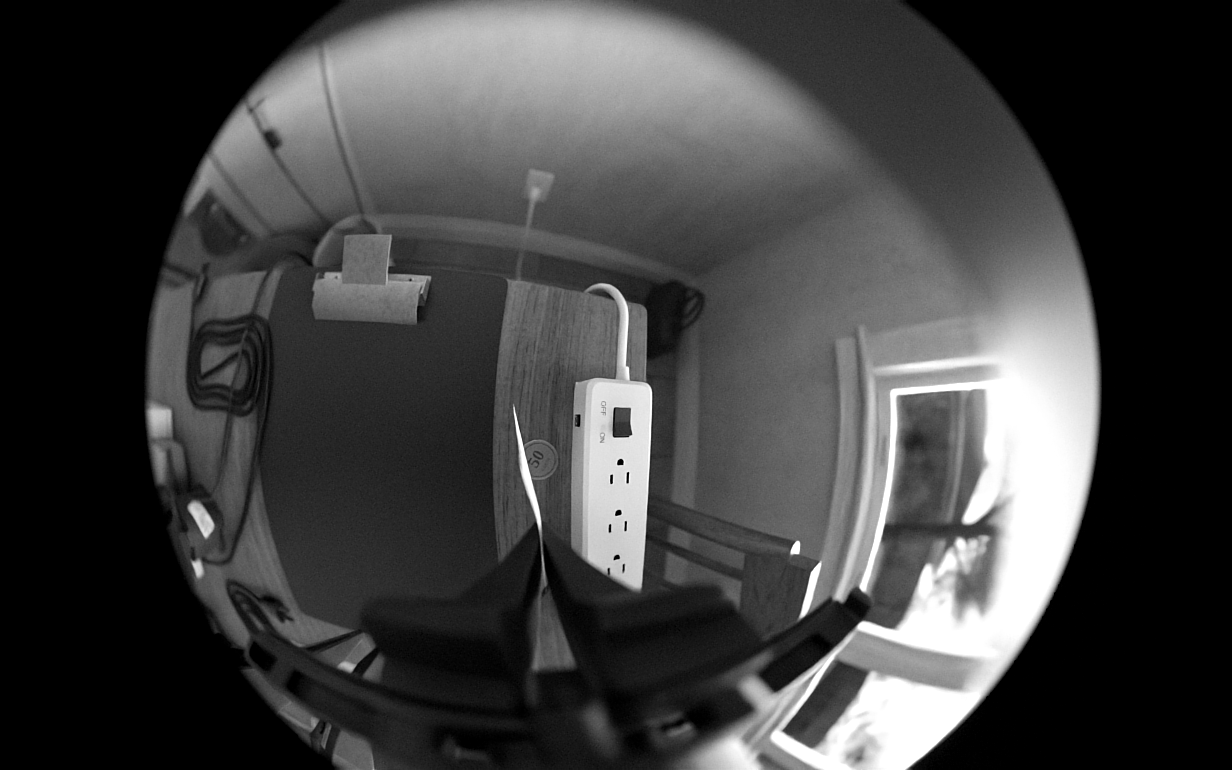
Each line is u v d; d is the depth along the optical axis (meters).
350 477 0.122
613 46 0.212
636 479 0.191
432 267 0.761
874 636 0.297
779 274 0.737
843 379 0.536
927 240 0.297
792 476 0.660
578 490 0.184
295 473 0.095
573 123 0.400
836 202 0.504
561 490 0.199
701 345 1.077
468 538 0.160
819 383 0.616
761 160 0.452
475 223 0.725
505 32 0.149
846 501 0.486
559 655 0.177
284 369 0.096
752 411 0.825
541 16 0.131
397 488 0.140
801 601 0.152
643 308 0.244
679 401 1.161
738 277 0.900
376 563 0.120
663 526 1.114
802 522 0.599
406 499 0.142
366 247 0.114
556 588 0.072
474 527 0.163
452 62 0.177
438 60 0.159
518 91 0.295
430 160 0.420
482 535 0.165
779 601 0.172
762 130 0.363
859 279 0.495
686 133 0.418
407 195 0.516
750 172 0.501
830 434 0.572
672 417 1.167
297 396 0.103
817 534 0.547
